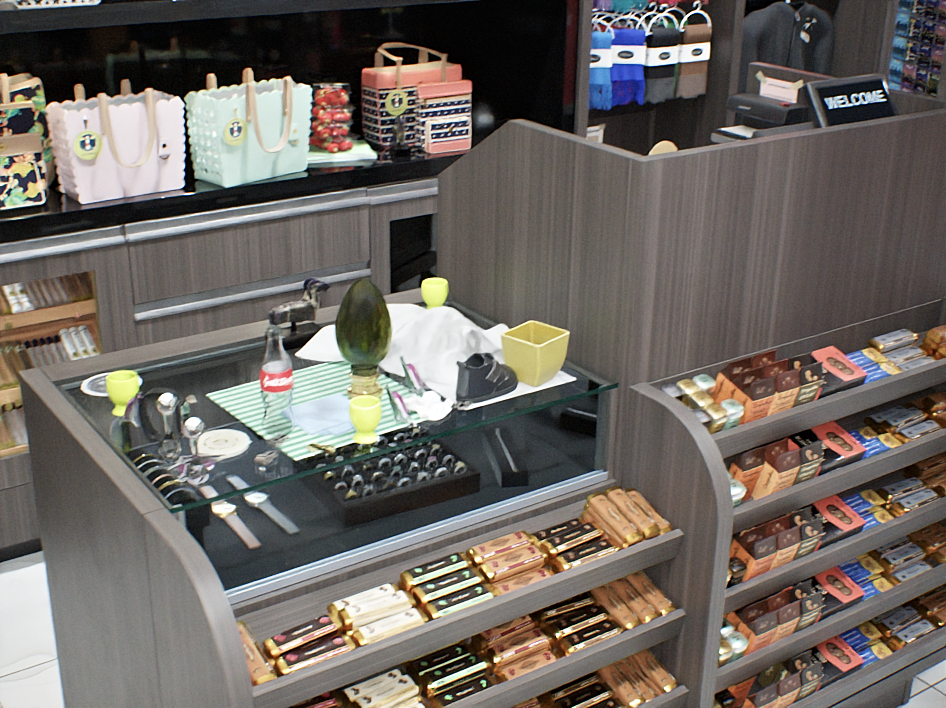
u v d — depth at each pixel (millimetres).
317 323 2437
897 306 2555
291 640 1804
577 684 2178
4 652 3034
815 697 2426
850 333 2484
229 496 1812
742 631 2305
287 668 1764
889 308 2542
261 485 1837
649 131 4611
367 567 1987
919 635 2614
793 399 2236
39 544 3454
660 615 2171
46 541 2295
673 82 4231
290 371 1952
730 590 2235
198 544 1676
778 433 2244
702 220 2150
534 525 2139
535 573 2022
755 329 2324
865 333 2513
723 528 2068
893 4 2872
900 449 2436
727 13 4204
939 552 2630
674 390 2171
